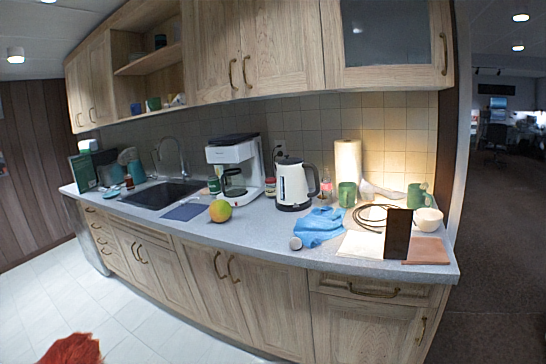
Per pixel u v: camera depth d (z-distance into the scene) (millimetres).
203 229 908
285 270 802
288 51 837
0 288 1274
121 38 1288
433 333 664
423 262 610
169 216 1033
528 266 1485
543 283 1264
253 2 823
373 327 746
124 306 1430
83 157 1489
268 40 850
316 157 1261
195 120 1495
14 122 1654
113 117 1387
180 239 995
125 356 1019
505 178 3556
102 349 1024
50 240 2075
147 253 1200
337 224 841
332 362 904
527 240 1815
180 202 1159
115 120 1384
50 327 1064
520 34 1931
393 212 599
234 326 1079
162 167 1769
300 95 1159
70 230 2355
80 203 1524
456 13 809
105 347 1044
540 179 3289
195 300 1135
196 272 1034
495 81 5388
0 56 1048
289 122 1259
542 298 1144
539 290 1219
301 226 845
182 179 1660
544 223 2012
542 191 2810
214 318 1125
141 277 1369
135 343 1129
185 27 965
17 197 1717
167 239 1057
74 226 1725
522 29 1773
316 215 944
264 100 1274
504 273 1497
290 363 1098
